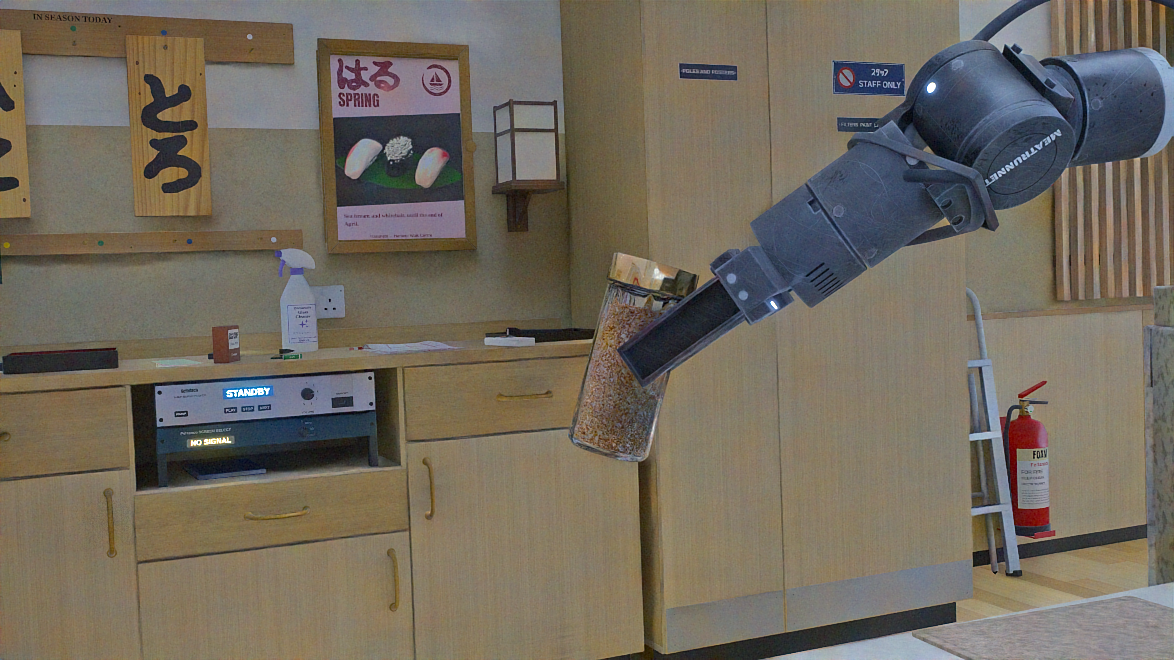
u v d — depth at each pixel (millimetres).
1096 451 4308
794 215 619
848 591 3234
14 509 2447
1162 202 4376
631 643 3028
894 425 3285
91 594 2510
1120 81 601
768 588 3131
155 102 2973
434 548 2812
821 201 613
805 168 3149
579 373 2953
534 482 2911
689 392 3023
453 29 3318
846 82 3193
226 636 2624
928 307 3324
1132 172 4321
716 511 3062
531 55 3413
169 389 2603
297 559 2683
